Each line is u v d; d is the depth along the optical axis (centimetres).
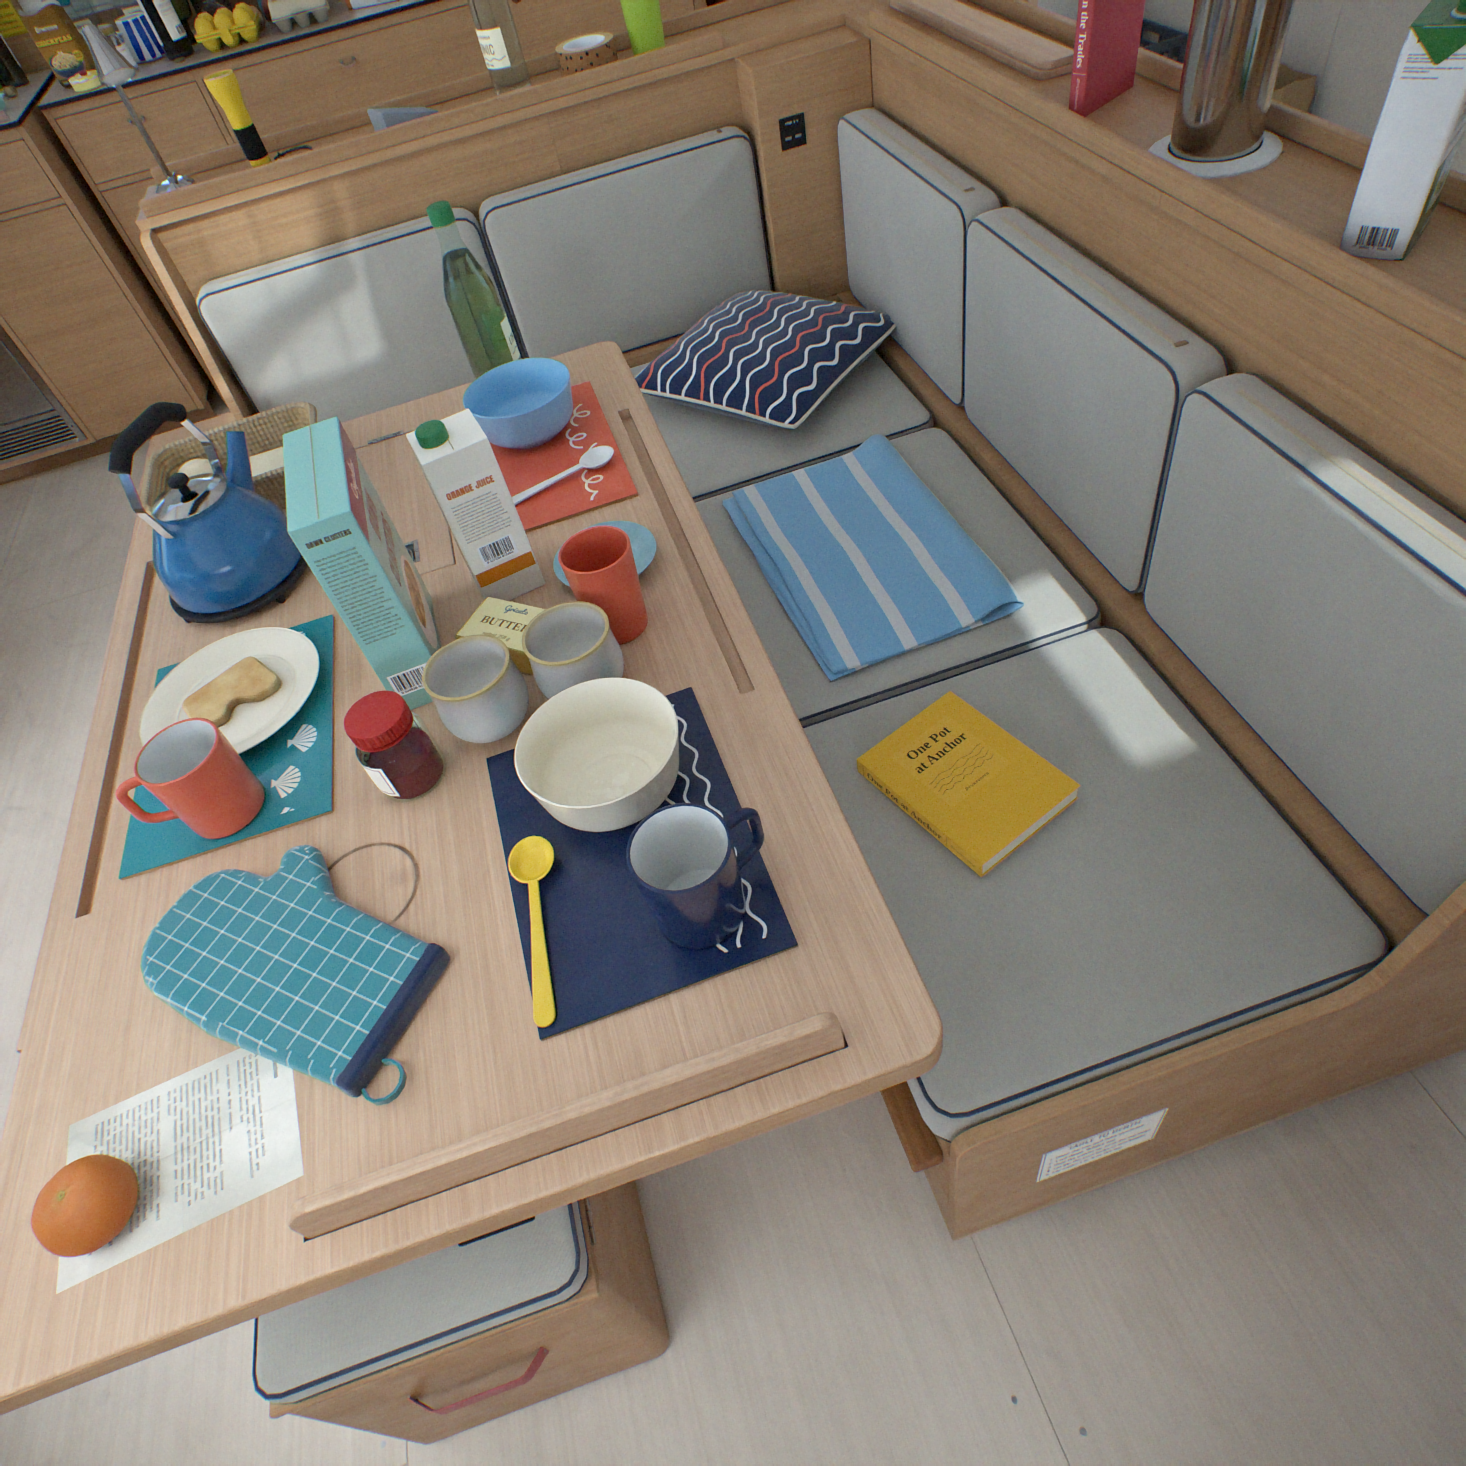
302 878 85.7
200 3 274.6
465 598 111.4
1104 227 127.3
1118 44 127.7
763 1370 121.9
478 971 79.2
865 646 138.3
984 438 166.4
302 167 173.6
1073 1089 98.0
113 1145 74.7
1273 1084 112.5
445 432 96.6
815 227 197.4
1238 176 111.9
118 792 88.5
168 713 105.1
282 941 81.7
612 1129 68.9
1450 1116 127.1
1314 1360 113.4
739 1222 133.6
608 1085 71.1
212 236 178.2
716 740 90.9
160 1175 72.5
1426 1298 115.4
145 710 104.8
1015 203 146.7
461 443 96.1
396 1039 75.8
